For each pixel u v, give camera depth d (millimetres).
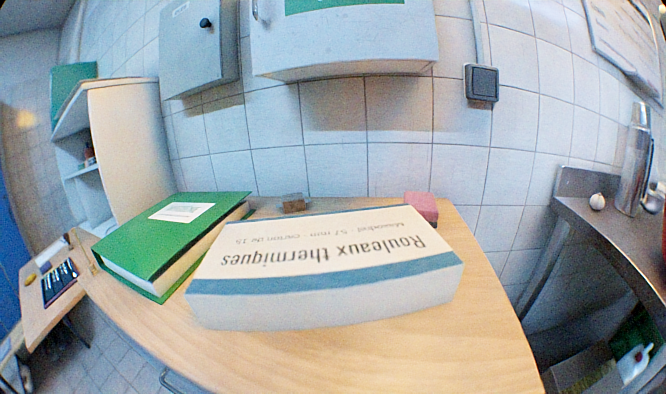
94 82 277
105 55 484
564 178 369
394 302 206
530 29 272
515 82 347
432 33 255
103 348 676
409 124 451
